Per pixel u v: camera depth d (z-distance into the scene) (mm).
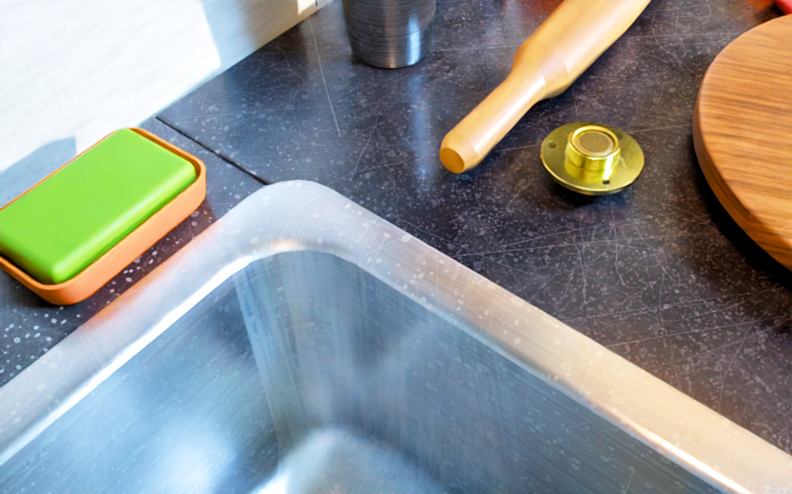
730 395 348
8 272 391
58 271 369
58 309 387
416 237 413
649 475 349
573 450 376
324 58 520
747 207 377
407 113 481
